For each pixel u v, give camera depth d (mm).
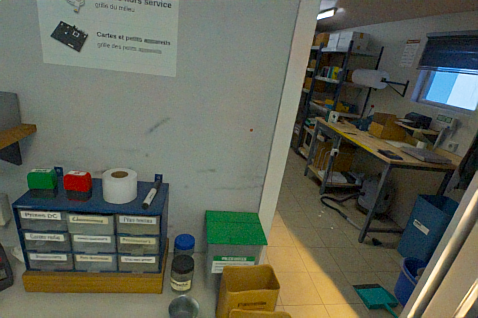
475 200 1142
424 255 2205
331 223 2810
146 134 687
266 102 697
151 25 589
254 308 569
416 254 2284
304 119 4639
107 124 664
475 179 1129
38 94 614
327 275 2081
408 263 2018
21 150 659
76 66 603
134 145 694
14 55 576
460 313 1202
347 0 2713
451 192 2393
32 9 547
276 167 764
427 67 2719
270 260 2151
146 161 716
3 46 566
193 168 743
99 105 643
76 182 578
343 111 3899
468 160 2159
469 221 1190
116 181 594
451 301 1235
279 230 2558
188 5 585
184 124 691
